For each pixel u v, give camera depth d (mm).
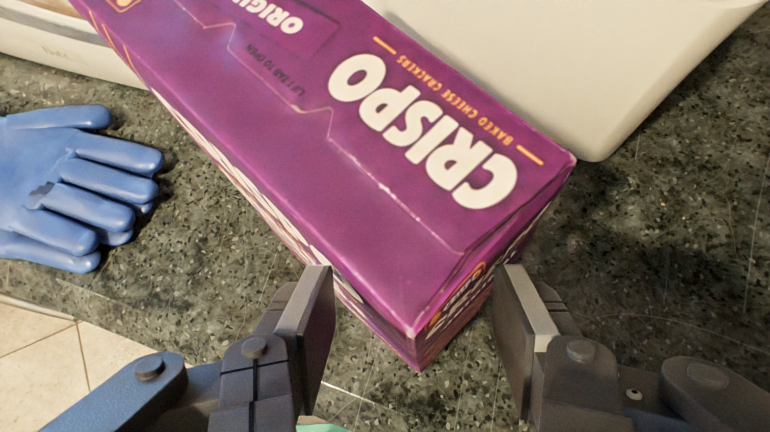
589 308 306
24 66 417
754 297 300
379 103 122
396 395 296
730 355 290
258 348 88
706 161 335
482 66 295
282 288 124
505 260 149
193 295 331
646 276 310
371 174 115
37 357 1261
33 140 365
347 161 117
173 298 331
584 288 310
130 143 361
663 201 327
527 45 262
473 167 113
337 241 109
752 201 322
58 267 338
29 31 364
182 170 368
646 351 294
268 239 341
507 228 108
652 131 347
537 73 278
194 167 368
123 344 1253
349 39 130
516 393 104
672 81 243
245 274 333
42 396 1224
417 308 102
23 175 352
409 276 105
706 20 205
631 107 269
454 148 115
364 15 133
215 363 95
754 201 322
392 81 124
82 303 342
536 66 273
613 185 334
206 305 327
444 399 293
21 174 353
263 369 85
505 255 134
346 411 302
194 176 365
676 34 216
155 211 357
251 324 320
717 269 308
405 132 118
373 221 111
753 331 294
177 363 87
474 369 298
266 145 120
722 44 367
